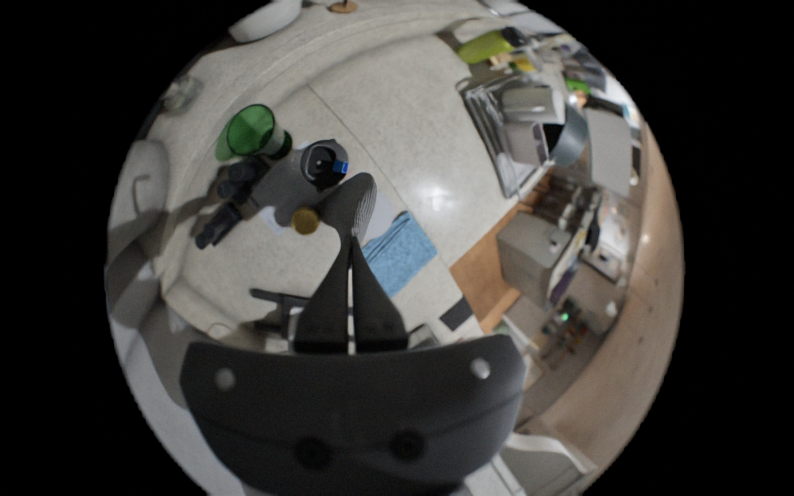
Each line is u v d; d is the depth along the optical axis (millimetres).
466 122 334
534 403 2112
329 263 415
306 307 59
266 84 103
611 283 1719
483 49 143
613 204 2364
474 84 270
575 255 1311
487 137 356
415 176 378
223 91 60
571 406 1067
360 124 277
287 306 399
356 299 68
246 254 317
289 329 402
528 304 3041
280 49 60
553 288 1399
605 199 2541
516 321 3029
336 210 188
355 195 155
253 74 70
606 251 1979
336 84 208
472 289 2338
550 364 2379
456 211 470
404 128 308
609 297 1669
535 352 2769
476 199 473
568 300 2538
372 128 289
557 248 1309
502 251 2047
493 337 56
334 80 201
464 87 273
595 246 1264
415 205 418
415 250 469
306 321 53
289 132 234
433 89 266
